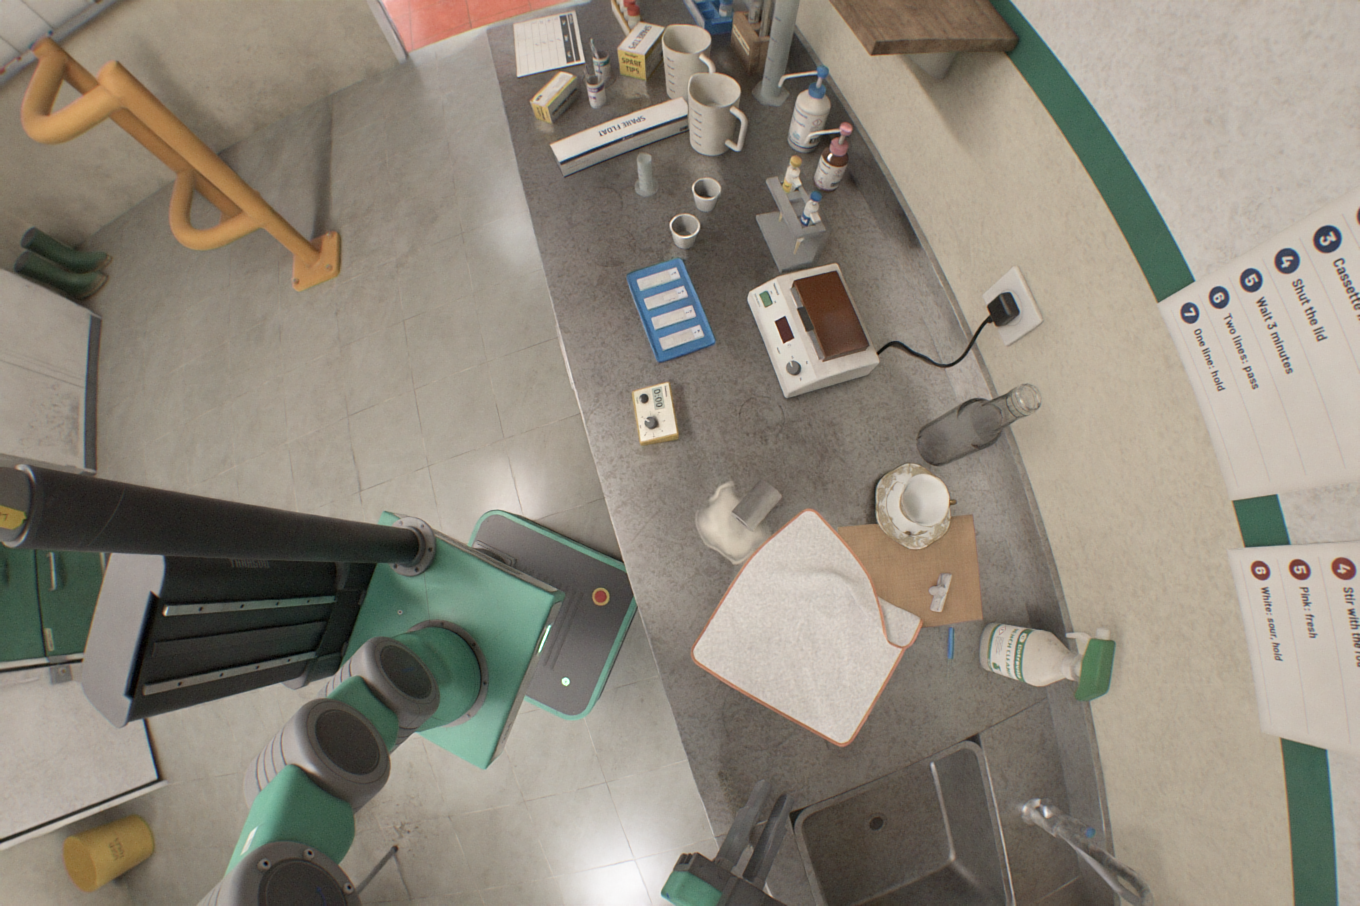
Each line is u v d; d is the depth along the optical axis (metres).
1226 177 0.276
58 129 0.787
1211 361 0.347
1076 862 0.672
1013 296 0.585
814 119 0.770
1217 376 0.345
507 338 1.753
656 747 1.559
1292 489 0.294
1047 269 0.521
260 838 0.255
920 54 0.496
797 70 0.861
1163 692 0.485
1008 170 0.516
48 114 0.845
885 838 0.851
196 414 1.723
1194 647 0.432
